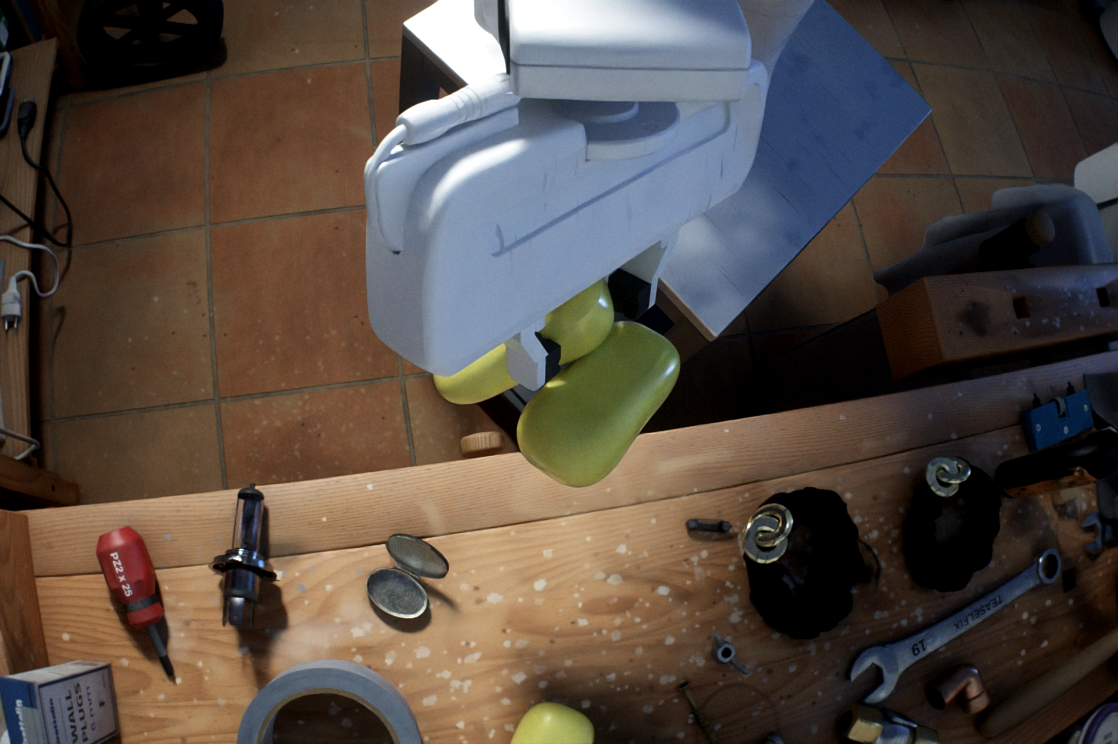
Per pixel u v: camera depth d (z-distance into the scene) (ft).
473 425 4.597
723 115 1.112
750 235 2.205
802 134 2.323
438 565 1.606
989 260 2.417
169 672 1.482
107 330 4.339
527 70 0.653
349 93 4.940
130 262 4.453
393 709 1.435
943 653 1.803
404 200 0.792
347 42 5.025
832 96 2.383
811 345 4.489
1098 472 1.557
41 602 1.475
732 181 1.205
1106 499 2.002
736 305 2.147
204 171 4.661
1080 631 1.893
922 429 1.929
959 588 1.779
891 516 1.859
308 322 4.567
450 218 0.789
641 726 1.647
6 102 3.811
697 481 1.794
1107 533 1.958
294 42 4.964
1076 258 2.715
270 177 4.724
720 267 2.164
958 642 1.816
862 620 1.786
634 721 1.647
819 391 4.453
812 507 1.739
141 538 1.498
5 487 3.090
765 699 1.705
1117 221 3.141
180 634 1.526
